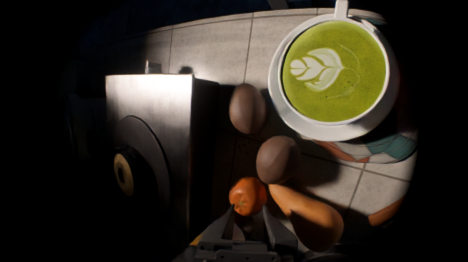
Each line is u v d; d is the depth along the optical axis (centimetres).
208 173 29.7
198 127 24.9
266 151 21.2
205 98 25.1
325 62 15.4
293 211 21.1
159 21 152.8
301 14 21.5
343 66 14.6
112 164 39.8
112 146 38.2
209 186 30.8
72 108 39.0
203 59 31.3
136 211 35.3
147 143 28.9
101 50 56.2
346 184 21.3
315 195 23.7
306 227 18.9
